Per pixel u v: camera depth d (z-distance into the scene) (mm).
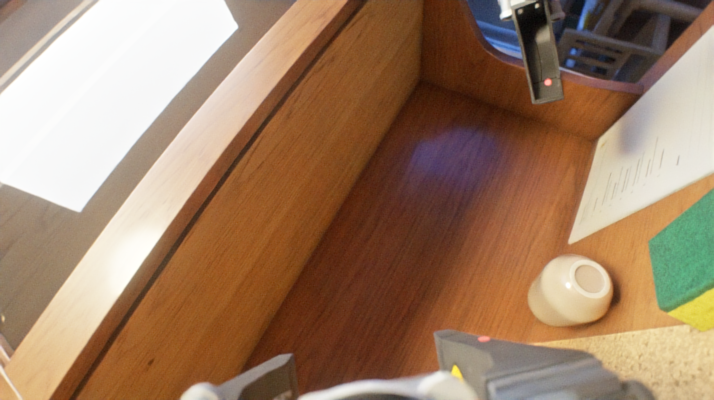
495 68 511
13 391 189
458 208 515
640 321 226
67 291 214
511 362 109
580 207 454
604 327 268
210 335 338
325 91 338
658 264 192
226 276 320
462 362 144
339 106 382
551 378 94
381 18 374
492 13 3284
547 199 500
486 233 493
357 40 348
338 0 302
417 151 567
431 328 449
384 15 377
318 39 288
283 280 460
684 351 172
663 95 337
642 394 82
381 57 425
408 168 556
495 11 3291
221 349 375
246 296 377
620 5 1549
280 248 406
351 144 467
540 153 534
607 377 87
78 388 206
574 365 96
